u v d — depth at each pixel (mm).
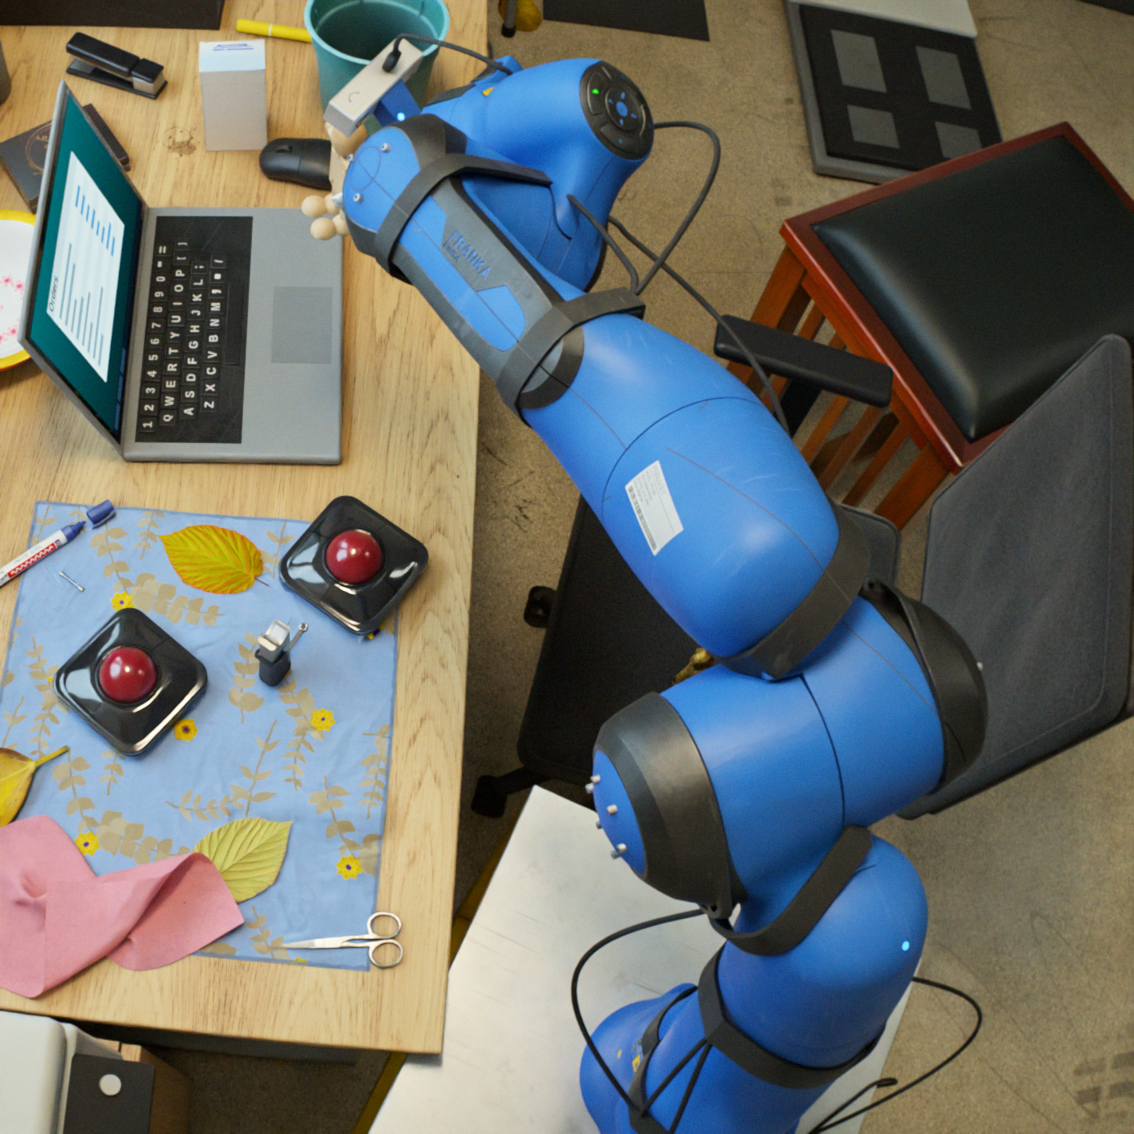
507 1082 1203
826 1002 655
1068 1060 1837
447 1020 1226
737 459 639
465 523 1373
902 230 1701
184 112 1589
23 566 1344
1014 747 1195
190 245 1488
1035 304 1655
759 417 664
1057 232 1706
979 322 1641
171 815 1259
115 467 1400
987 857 1969
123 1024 1190
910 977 665
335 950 1210
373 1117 1714
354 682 1308
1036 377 1625
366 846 1246
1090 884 1946
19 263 1489
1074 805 1998
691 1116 821
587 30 2637
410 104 972
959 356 1628
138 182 1546
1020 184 1741
